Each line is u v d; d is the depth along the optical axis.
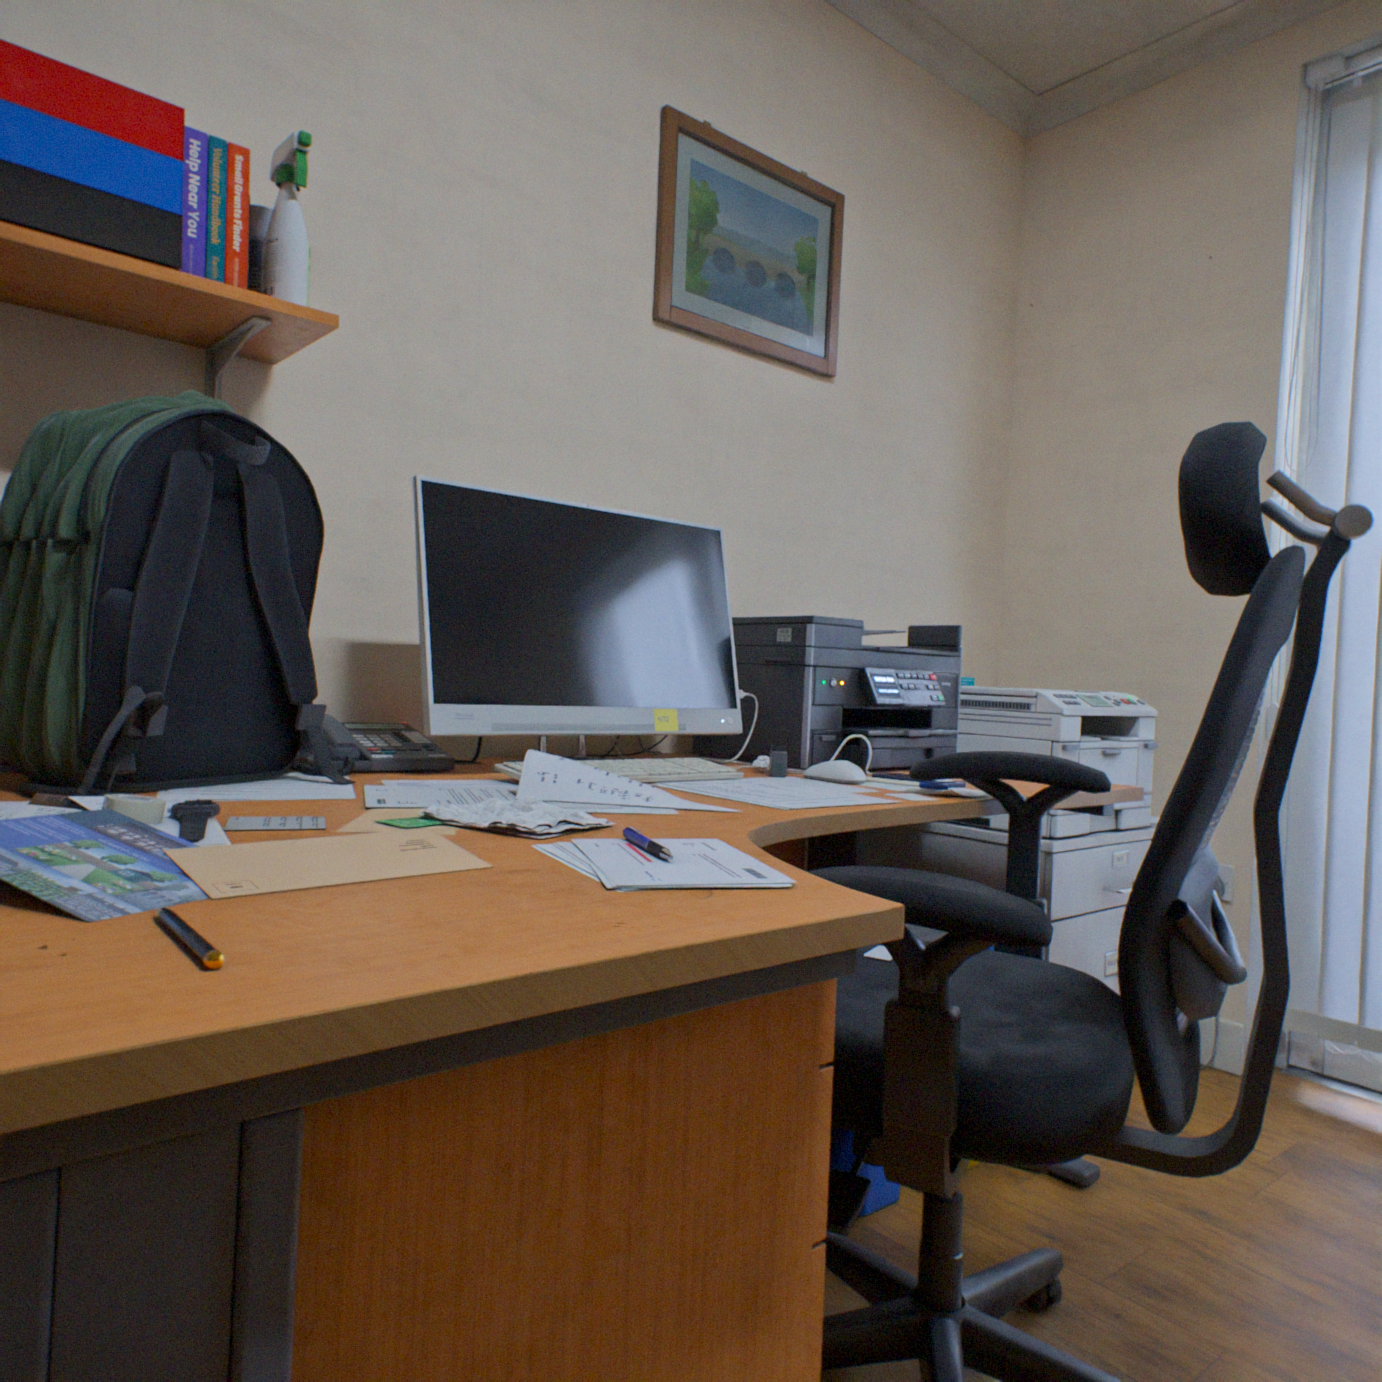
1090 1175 1.863
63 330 1.459
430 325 1.812
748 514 2.326
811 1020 0.806
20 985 0.509
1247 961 2.468
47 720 1.144
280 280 1.443
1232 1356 1.423
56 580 1.145
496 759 1.844
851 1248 1.427
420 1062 0.547
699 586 1.870
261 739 1.348
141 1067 0.437
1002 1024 1.167
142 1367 0.475
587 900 0.742
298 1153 0.513
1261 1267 1.646
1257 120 2.502
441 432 1.833
